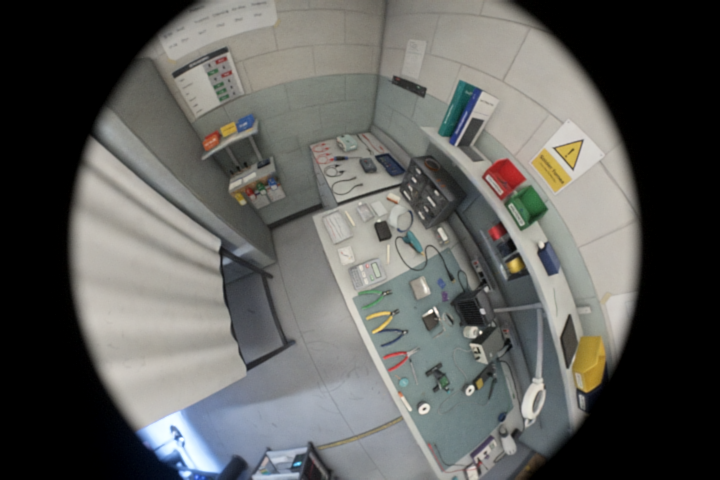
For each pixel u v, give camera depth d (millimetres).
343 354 1263
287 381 1101
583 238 172
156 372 133
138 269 196
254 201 1218
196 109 402
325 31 367
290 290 1487
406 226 790
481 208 582
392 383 491
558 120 136
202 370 282
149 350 144
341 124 1017
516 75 164
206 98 393
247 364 547
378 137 1099
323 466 622
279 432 815
